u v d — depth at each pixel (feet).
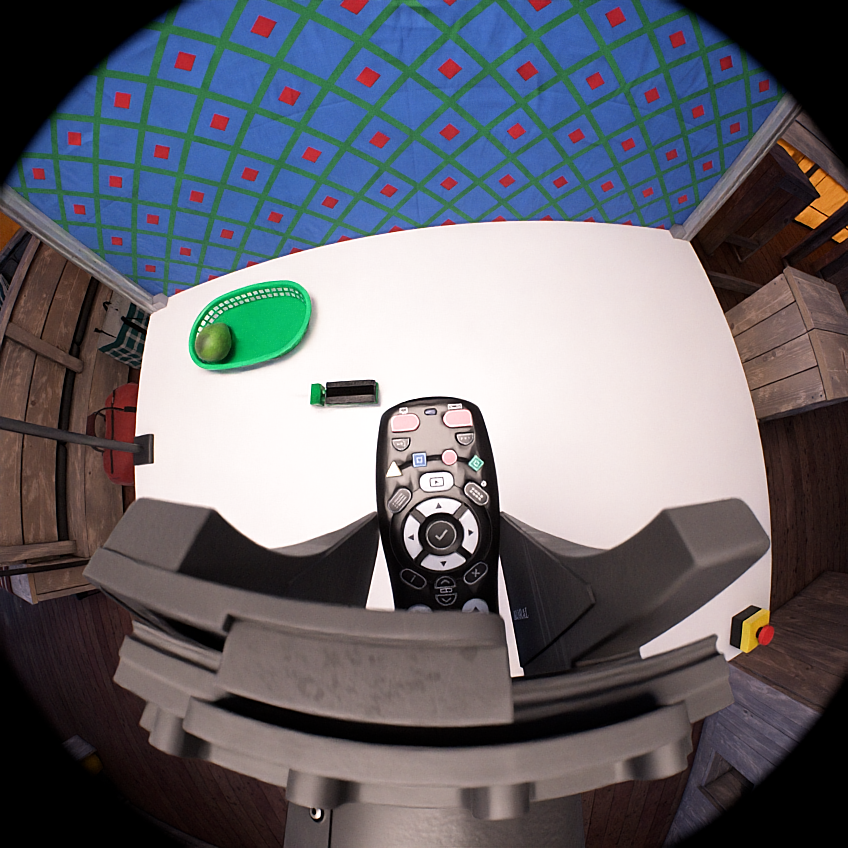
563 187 1.480
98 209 0.885
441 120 1.049
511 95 0.915
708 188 1.275
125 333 3.345
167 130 0.718
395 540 0.434
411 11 0.526
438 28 0.603
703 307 1.634
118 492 3.674
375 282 1.717
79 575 2.505
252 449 1.564
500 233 1.759
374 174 1.325
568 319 1.634
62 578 2.201
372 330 1.659
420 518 0.436
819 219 4.004
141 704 3.075
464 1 0.489
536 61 0.733
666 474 1.453
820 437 3.522
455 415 0.452
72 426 3.094
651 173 1.276
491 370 1.593
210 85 0.618
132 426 3.392
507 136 1.147
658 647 1.265
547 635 0.243
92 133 0.515
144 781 2.536
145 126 0.643
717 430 1.480
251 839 2.369
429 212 1.658
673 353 1.578
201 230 1.362
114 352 3.424
